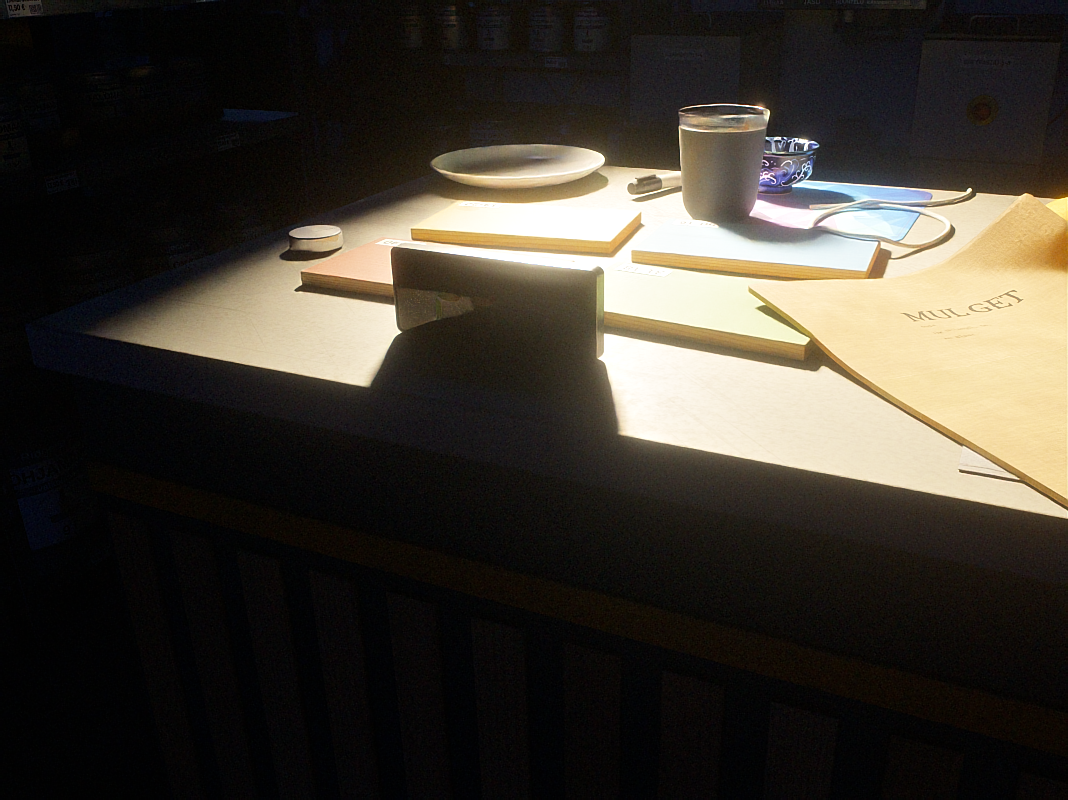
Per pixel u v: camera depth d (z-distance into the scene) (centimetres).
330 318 77.1
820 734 60.9
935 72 229.3
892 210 103.6
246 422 73.7
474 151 127.9
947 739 57.9
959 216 101.2
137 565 85.5
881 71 272.8
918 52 267.1
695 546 60.5
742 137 94.7
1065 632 52.4
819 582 57.7
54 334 76.5
